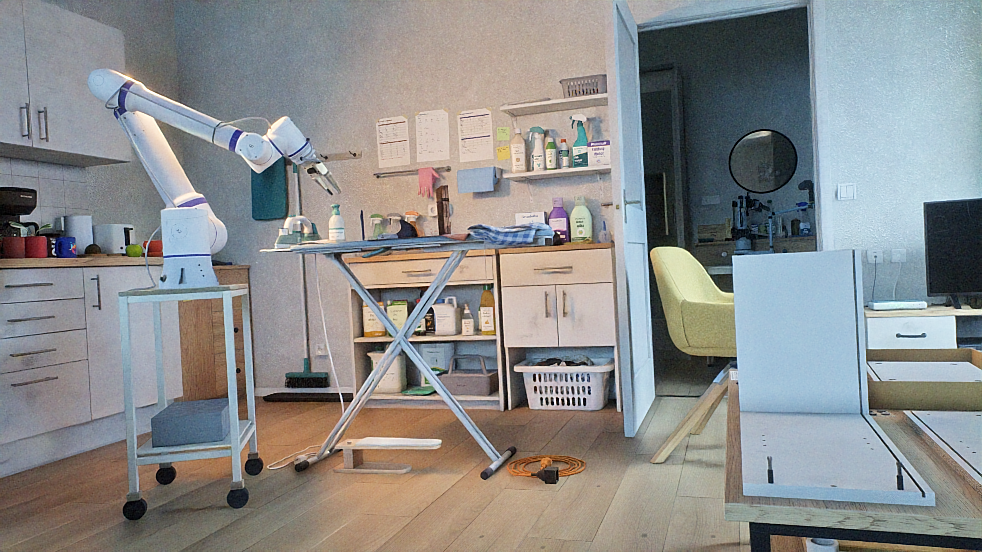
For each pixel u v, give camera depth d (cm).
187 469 308.8
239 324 471.6
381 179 452.8
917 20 360.1
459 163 436.3
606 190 409.4
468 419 291.6
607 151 391.2
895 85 363.7
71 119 376.6
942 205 334.4
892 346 329.7
